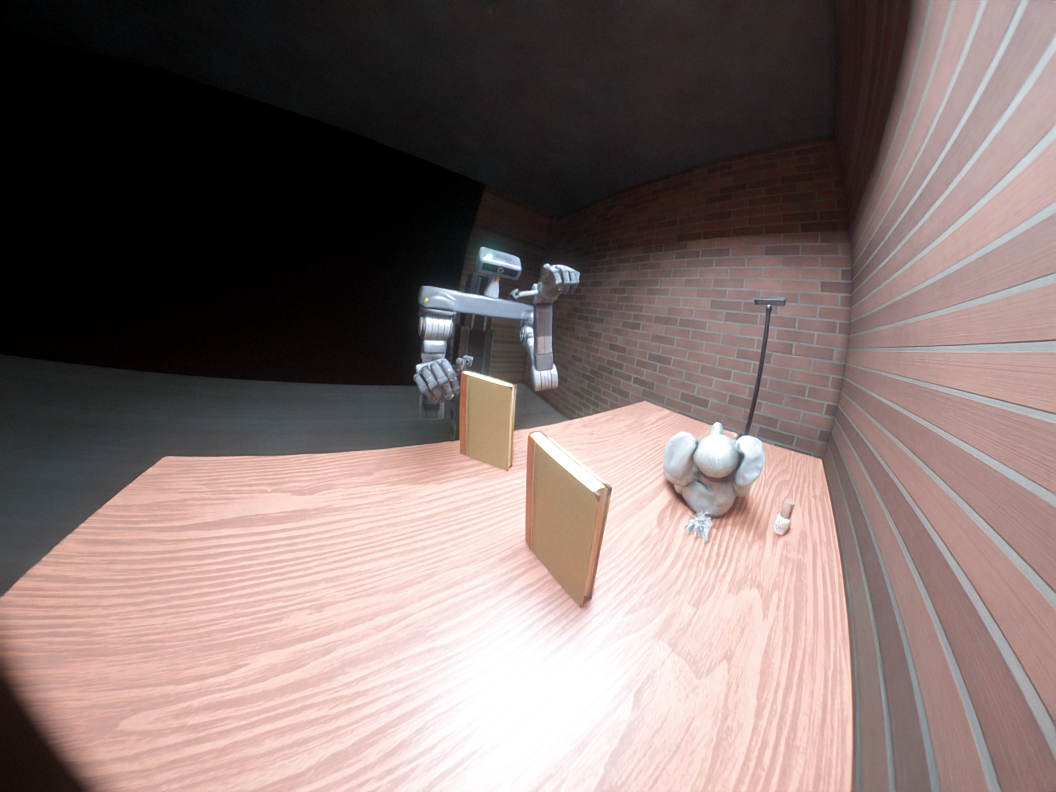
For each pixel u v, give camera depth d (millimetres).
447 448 429
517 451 509
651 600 194
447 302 632
